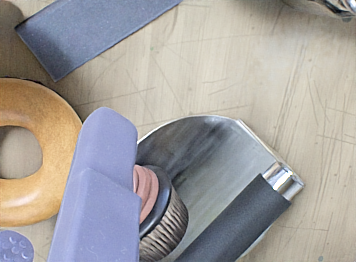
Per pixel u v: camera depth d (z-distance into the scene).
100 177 0.129
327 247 0.437
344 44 0.372
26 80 0.322
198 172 0.384
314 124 0.391
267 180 0.319
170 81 0.356
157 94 0.358
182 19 0.342
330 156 0.405
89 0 0.318
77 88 0.345
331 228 0.430
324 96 0.384
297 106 0.383
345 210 0.427
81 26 0.325
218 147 0.380
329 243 0.436
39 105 0.313
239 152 0.385
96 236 0.114
